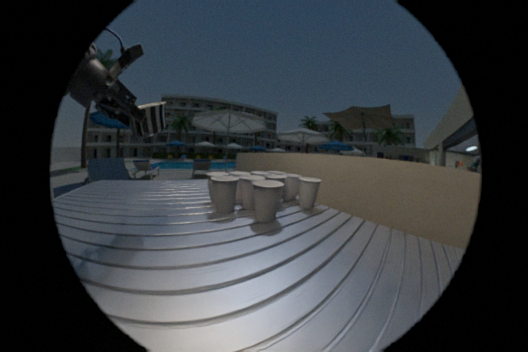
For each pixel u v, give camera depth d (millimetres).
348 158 441
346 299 86
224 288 118
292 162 738
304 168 657
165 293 79
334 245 221
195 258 165
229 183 351
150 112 163
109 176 643
